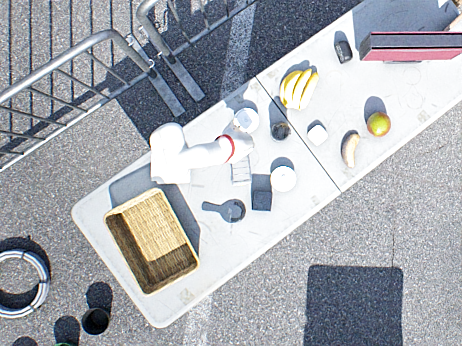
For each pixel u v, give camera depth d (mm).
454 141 3586
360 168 2719
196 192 2573
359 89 2772
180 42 3379
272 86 2701
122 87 3146
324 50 2769
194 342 3155
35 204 3111
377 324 3345
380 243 3416
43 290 2979
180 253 2519
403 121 2788
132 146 3248
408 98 2808
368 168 2725
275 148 2663
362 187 3445
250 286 3252
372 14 2837
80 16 3298
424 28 2874
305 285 3306
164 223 2524
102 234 2477
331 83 2752
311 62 2750
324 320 3296
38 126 3172
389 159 3498
